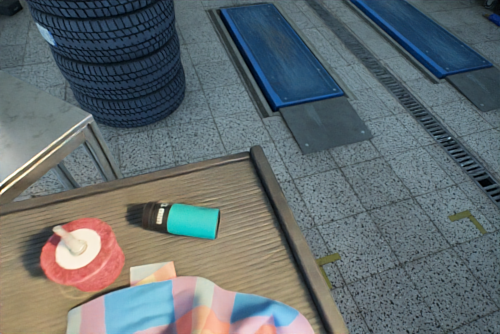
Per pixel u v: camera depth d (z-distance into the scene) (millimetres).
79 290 306
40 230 343
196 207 333
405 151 1787
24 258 323
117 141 1736
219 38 2457
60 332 282
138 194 377
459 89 2154
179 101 1883
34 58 2182
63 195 366
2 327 283
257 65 2206
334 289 1283
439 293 1291
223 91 2051
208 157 1694
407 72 2283
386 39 2563
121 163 1641
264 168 394
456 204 1573
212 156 1699
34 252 327
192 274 320
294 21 2685
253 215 366
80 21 1275
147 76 1559
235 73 2180
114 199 372
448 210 1549
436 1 3069
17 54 2202
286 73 2160
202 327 248
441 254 1400
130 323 276
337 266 1344
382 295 1276
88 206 364
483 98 2114
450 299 1278
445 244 1432
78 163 1629
